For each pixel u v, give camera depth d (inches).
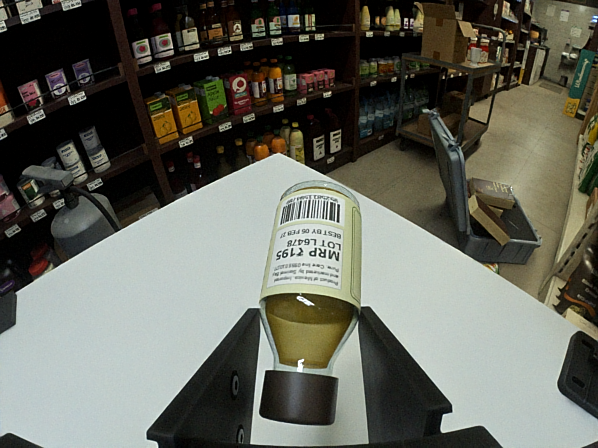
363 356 3.79
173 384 8.37
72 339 9.51
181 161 60.61
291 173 17.87
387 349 2.59
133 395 7.96
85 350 9.17
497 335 8.67
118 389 8.08
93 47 36.65
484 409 6.82
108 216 25.89
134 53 33.30
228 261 12.62
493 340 8.56
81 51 35.63
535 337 8.25
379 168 74.00
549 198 60.68
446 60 59.01
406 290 10.77
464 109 58.21
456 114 74.28
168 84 49.76
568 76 198.60
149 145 40.15
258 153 56.63
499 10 99.38
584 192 53.07
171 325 10.19
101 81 32.81
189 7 43.45
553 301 32.79
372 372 3.17
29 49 29.57
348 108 68.08
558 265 35.48
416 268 11.55
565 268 34.36
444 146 39.78
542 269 43.93
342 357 8.96
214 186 17.42
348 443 6.78
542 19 189.54
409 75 74.36
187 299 11.13
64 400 7.49
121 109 46.06
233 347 2.76
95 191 49.98
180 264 12.63
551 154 80.75
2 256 34.35
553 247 47.69
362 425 7.15
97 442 6.55
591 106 77.01
